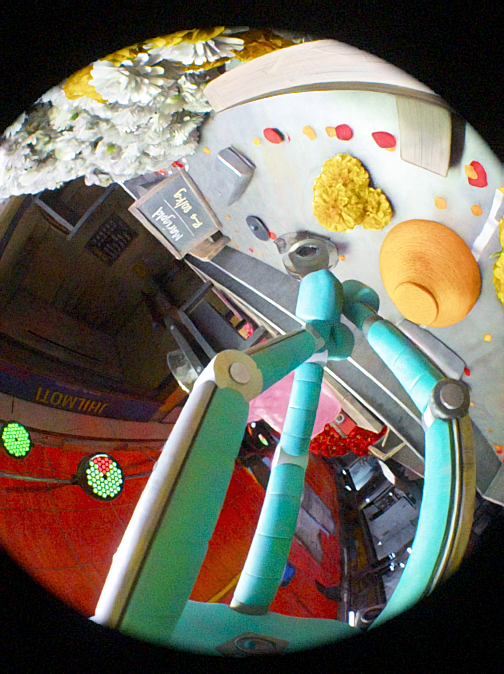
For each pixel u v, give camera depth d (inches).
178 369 26.35
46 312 68.83
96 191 57.36
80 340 84.72
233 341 24.03
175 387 79.37
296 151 4.98
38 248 52.77
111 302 104.10
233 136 5.81
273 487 2.48
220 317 26.37
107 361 95.47
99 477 24.32
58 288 74.00
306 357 2.81
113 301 104.68
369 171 3.71
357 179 3.91
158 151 6.62
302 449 2.85
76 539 15.67
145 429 71.92
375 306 3.46
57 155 2.88
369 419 12.61
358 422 17.57
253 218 12.00
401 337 2.17
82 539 16.99
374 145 2.64
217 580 26.95
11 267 28.98
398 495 137.47
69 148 2.80
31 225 26.79
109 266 89.19
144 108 2.69
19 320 47.40
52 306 76.11
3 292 31.16
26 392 30.74
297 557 54.04
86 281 84.81
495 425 3.29
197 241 17.85
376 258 7.06
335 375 14.81
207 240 21.07
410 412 8.75
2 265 20.50
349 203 4.52
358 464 328.54
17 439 17.51
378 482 180.90
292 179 6.71
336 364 15.31
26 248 41.49
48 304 73.35
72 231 29.18
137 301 116.49
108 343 108.82
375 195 4.03
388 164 2.91
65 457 34.18
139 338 104.41
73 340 79.11
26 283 56.61
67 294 80.17
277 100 2.84
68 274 74.39
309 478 170.25
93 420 52.43
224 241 19.36
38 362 36.47
